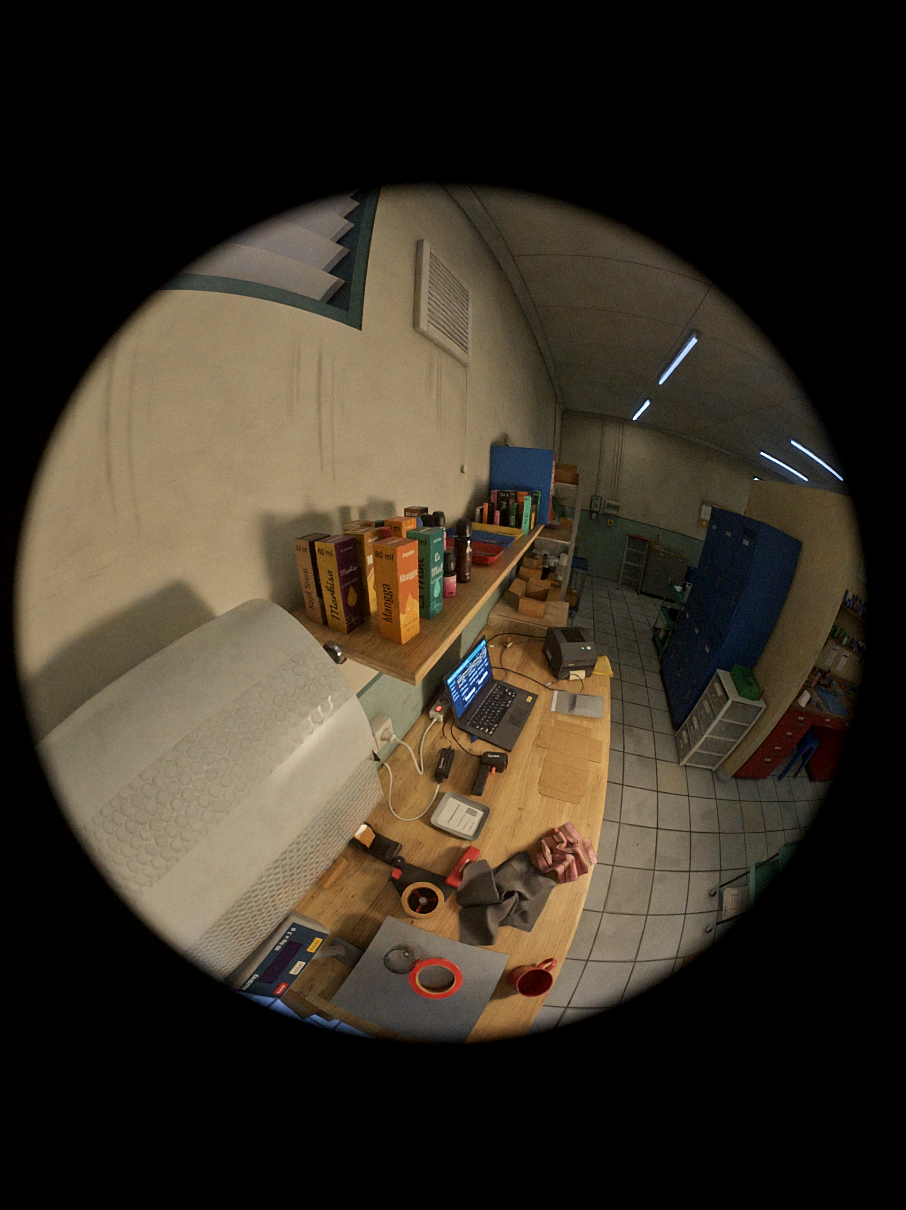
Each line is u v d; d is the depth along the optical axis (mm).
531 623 1577
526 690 1148
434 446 693
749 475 2511
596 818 635
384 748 838
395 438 544
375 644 350
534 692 1159
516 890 464
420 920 412
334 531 473
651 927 531
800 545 749
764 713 965
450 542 730
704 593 1715
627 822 1189
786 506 869
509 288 829
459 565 506
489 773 825
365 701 688
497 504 1012
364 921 394
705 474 3045
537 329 1366
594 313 962
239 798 124
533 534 930
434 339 510
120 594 172
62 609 101
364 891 472
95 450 96
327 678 208
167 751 103
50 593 83
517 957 303
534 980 230
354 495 491
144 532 187
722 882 535
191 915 56
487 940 352
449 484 829
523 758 870
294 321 232
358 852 572
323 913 393
